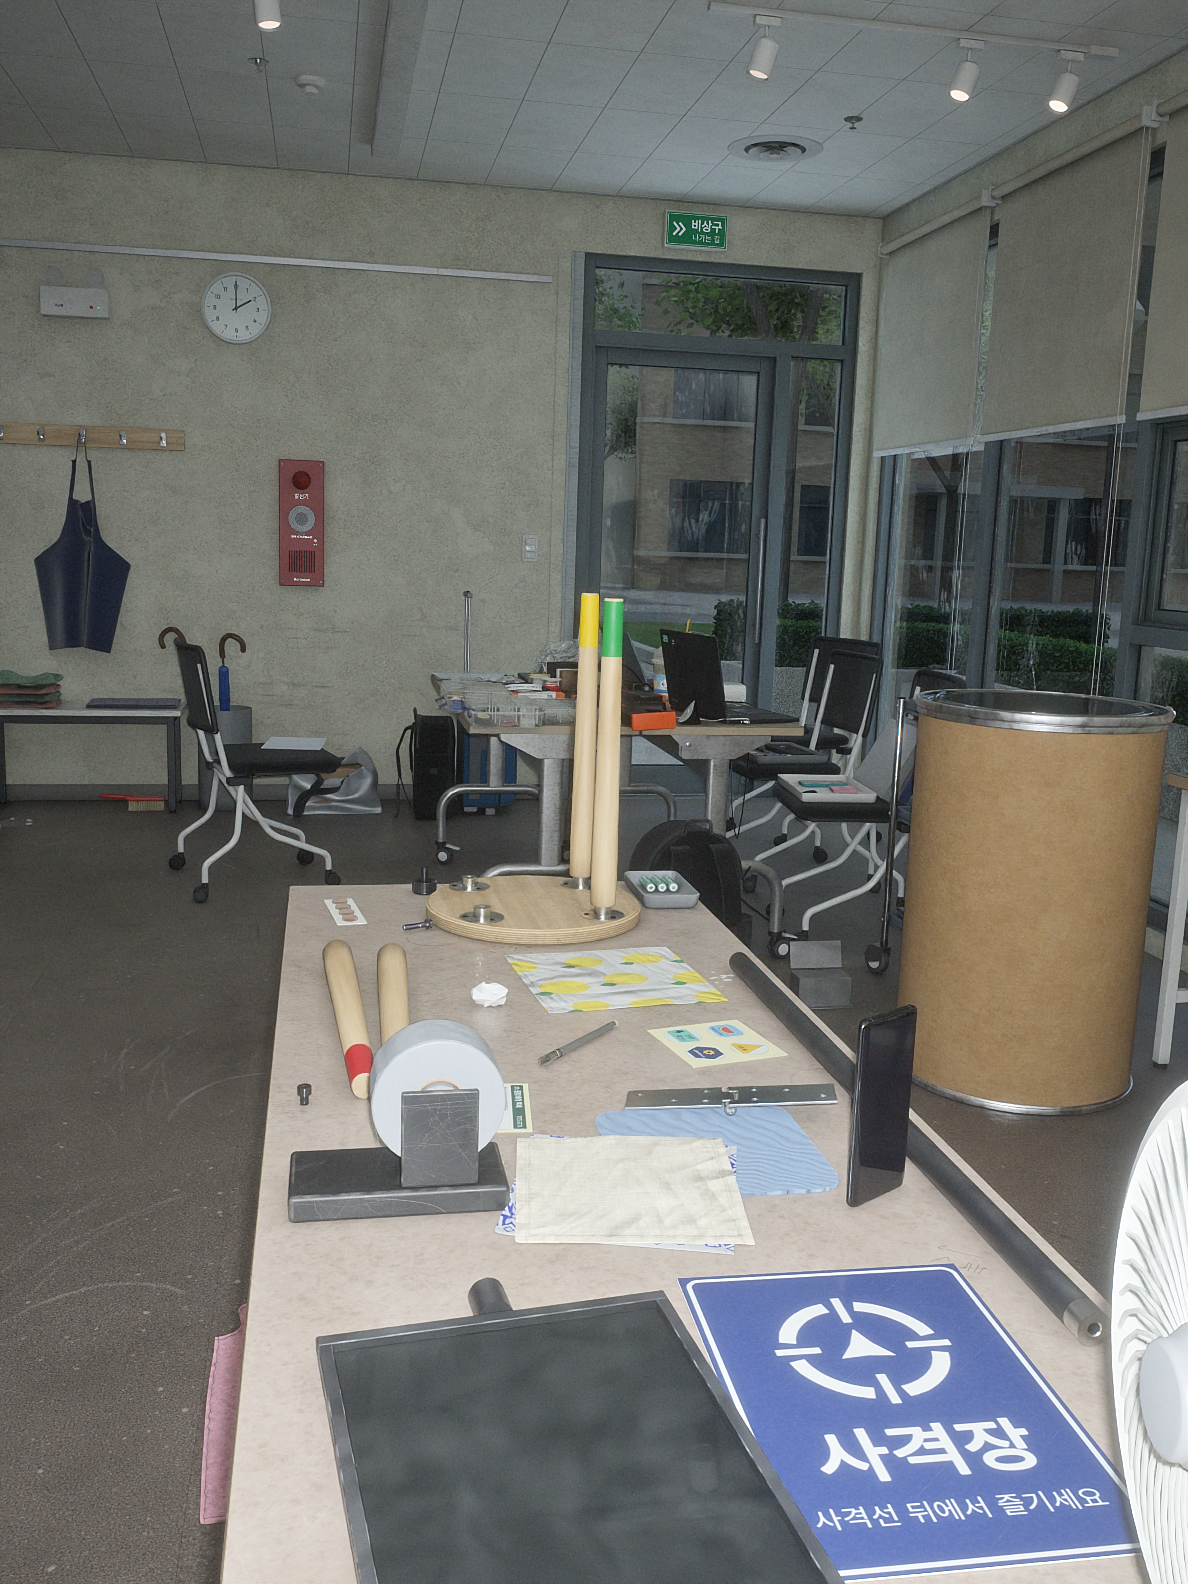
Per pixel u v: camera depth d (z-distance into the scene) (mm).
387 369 6186
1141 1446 584
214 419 6084
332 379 6149
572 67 4559
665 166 5721
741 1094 1280
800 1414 830
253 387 6092
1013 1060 3085
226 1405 1958
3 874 4897
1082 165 4747
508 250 6193
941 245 5840
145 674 6222
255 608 6262
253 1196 2589
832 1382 864
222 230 5953
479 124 5225
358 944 1761
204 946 4133
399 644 6414
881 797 4267
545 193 6180
